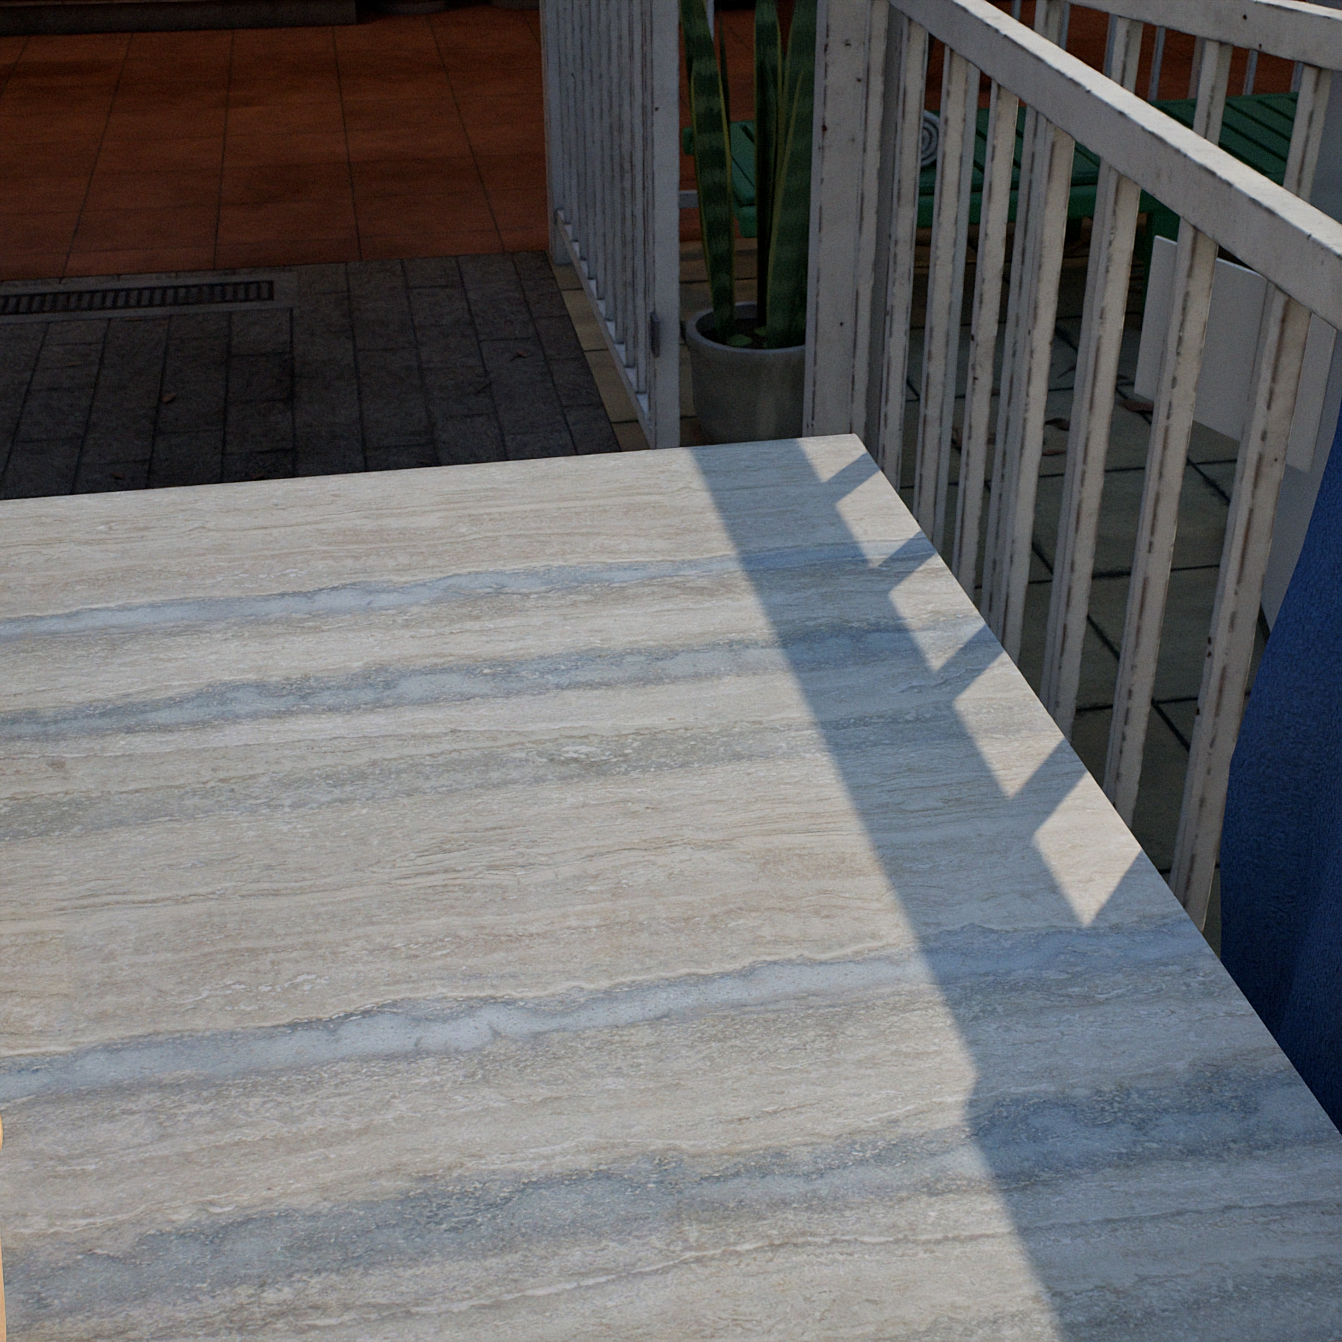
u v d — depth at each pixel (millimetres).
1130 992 736
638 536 1081
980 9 1401
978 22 1379
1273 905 998
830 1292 610
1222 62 1471
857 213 1762
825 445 1190
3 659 963
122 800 853
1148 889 793
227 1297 610
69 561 1057
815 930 770
